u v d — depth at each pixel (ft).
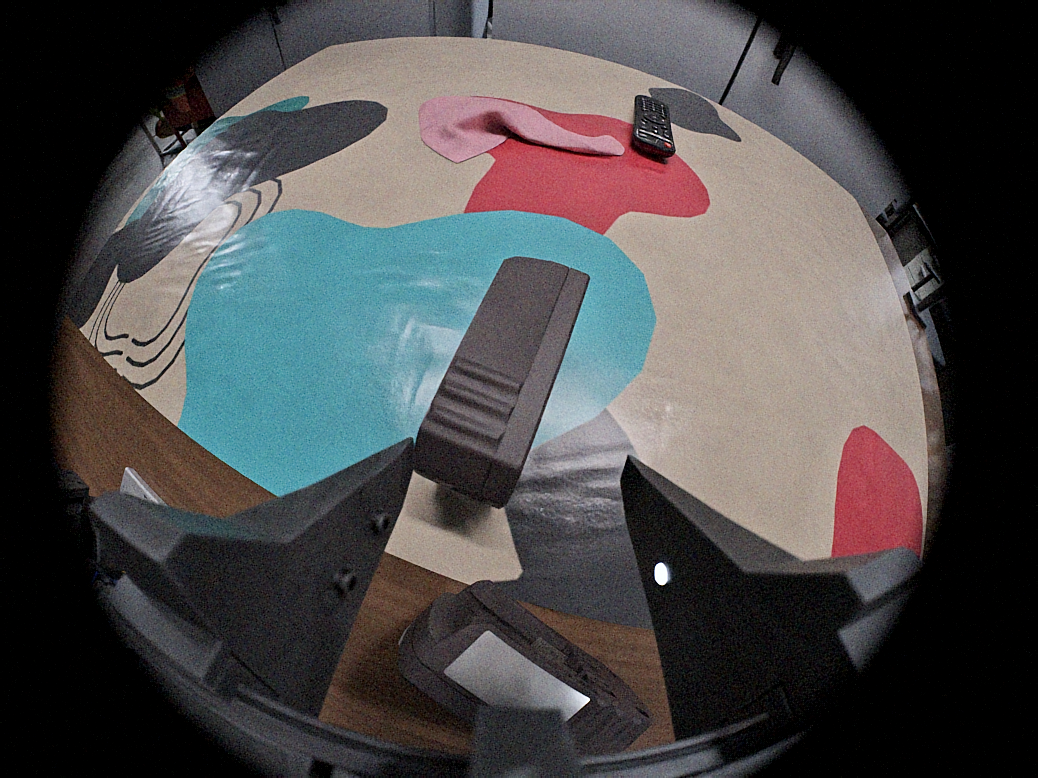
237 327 0.710
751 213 0.977
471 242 0.815
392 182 0.888
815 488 0.652
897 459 0.691
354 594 0.223
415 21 1.725
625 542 0.606
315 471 0.617
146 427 0.607
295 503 0.189
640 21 1.348
